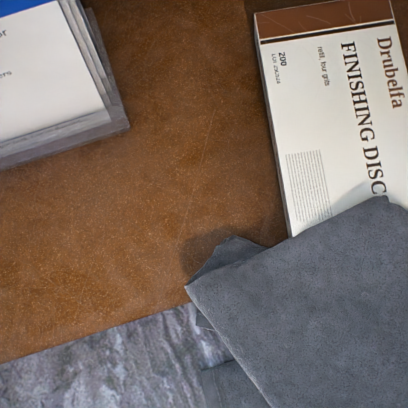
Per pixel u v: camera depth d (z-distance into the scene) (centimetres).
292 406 36.8
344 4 44.0
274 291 39.5
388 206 38.6
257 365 37.7
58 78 40.2
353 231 38.9
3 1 33.9
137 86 46.9
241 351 38.2
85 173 45.4
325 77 42.7
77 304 43.1
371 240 38.9
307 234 39.6
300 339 38.3
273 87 42.8
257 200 44.1
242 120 45.7
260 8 47.8
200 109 46.1
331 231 39.3
